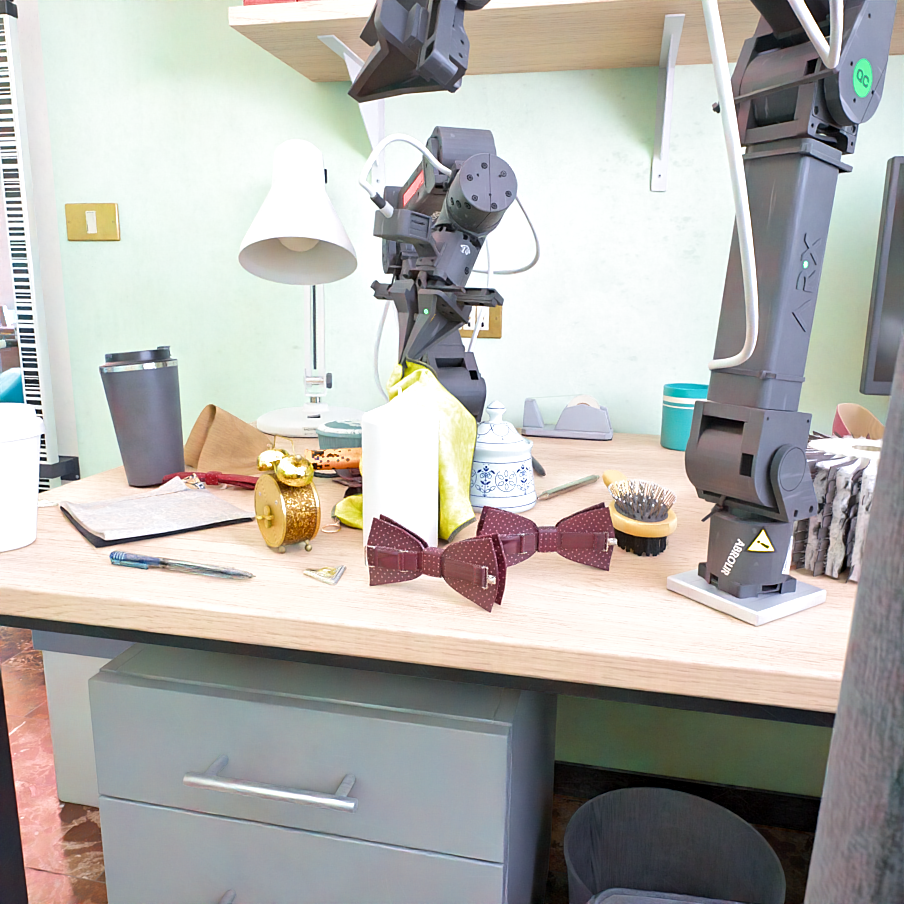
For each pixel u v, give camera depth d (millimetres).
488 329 1374
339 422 1105
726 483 560
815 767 1409
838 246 1231
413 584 628
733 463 549
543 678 533
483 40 1118
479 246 841
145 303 1517
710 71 1221
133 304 1523
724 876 1045
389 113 1342
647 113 1253
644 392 1342
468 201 760
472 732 670
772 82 527
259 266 1003
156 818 766
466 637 538
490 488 823
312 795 673
